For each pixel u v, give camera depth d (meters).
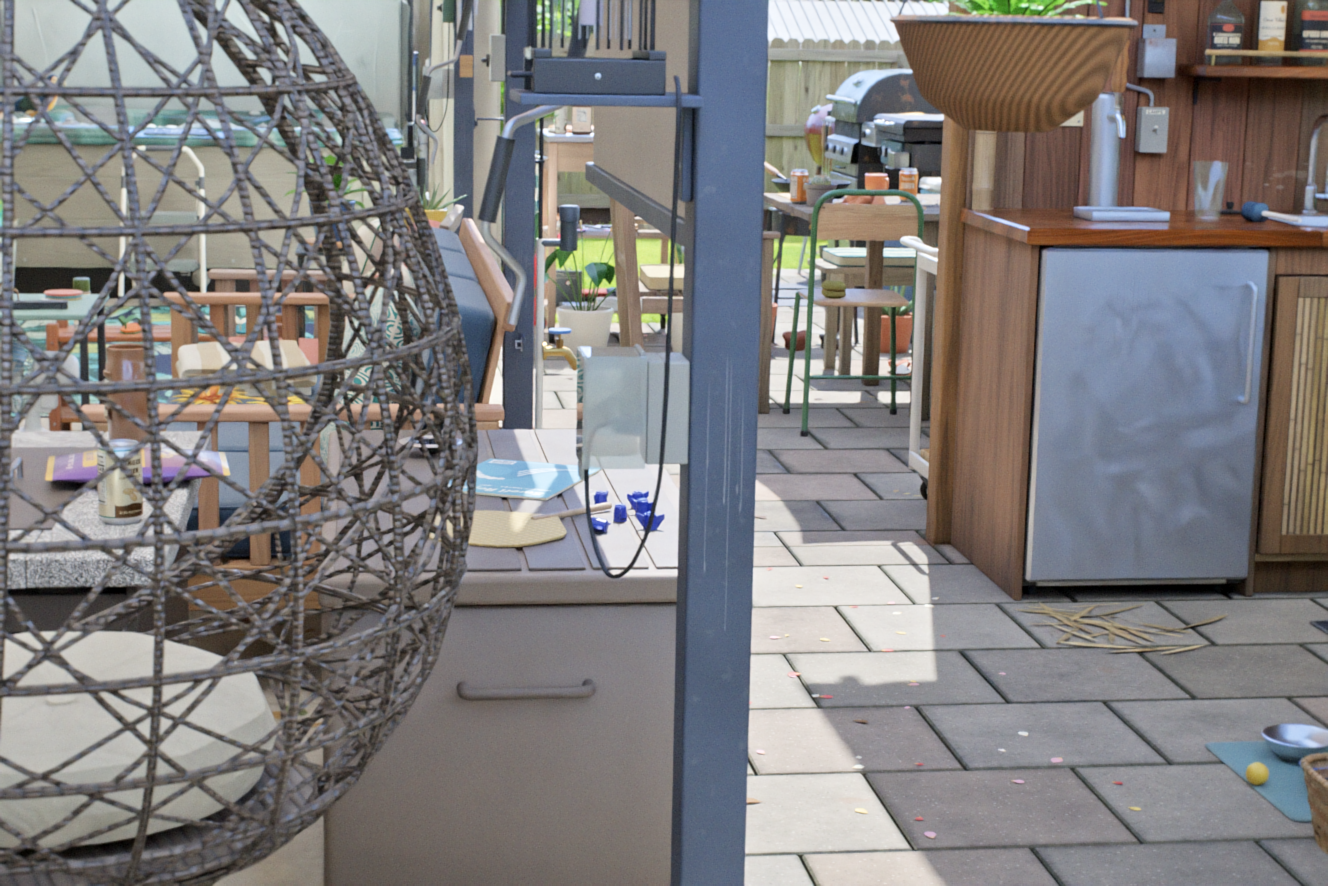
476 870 3.229
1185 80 5.823
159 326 7.282
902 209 7.447
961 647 4.985
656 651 3.205
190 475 3.605
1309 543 5.463
